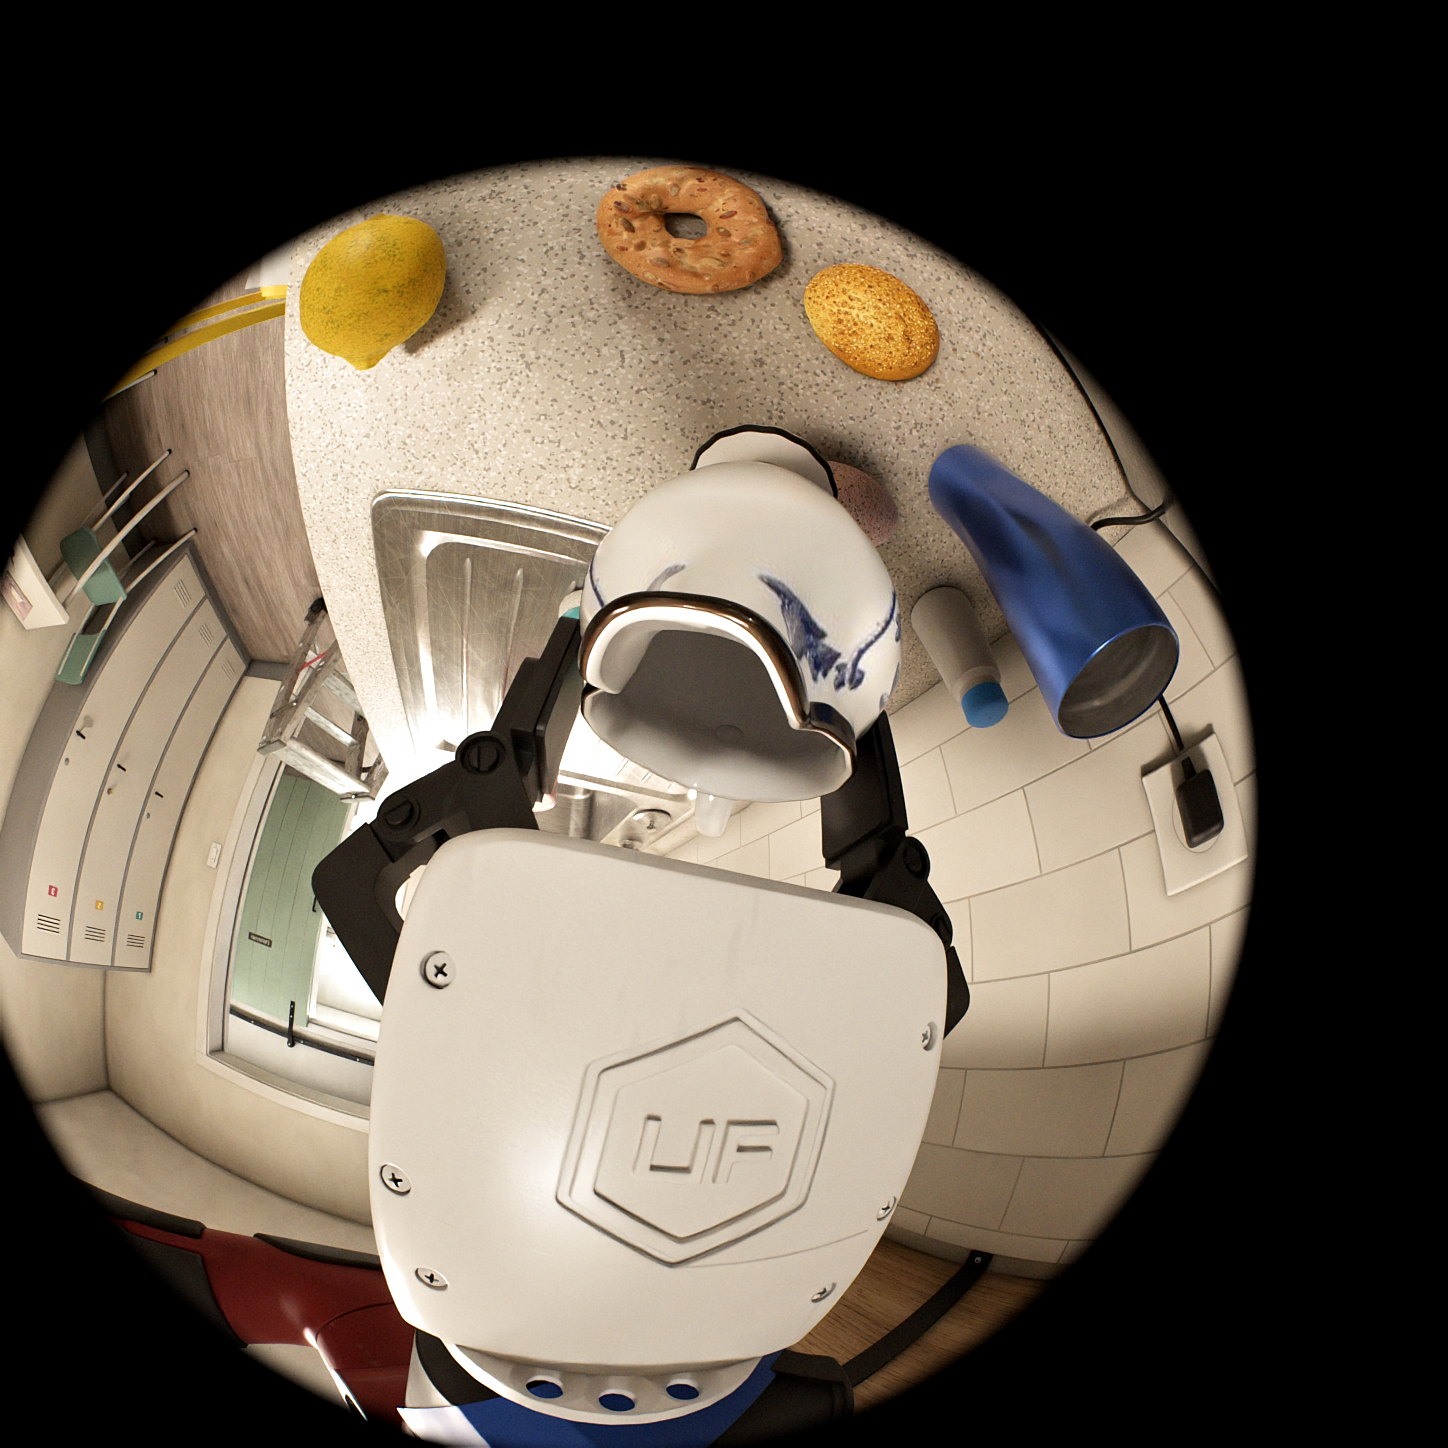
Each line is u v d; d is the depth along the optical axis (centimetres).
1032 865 18.6
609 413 15.3
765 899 5.5
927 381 7.5
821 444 14.6
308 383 9.5
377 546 23.8
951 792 28.0
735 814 67.2
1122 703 7.1
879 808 8.2
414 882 153.9
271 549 95.7
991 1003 19.0
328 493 18.5
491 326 9.4
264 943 211.7
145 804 91.7
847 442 13.8
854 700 6.5
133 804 83.5
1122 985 8.0
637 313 9.0
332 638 149.0
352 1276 6.3
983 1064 17.4
